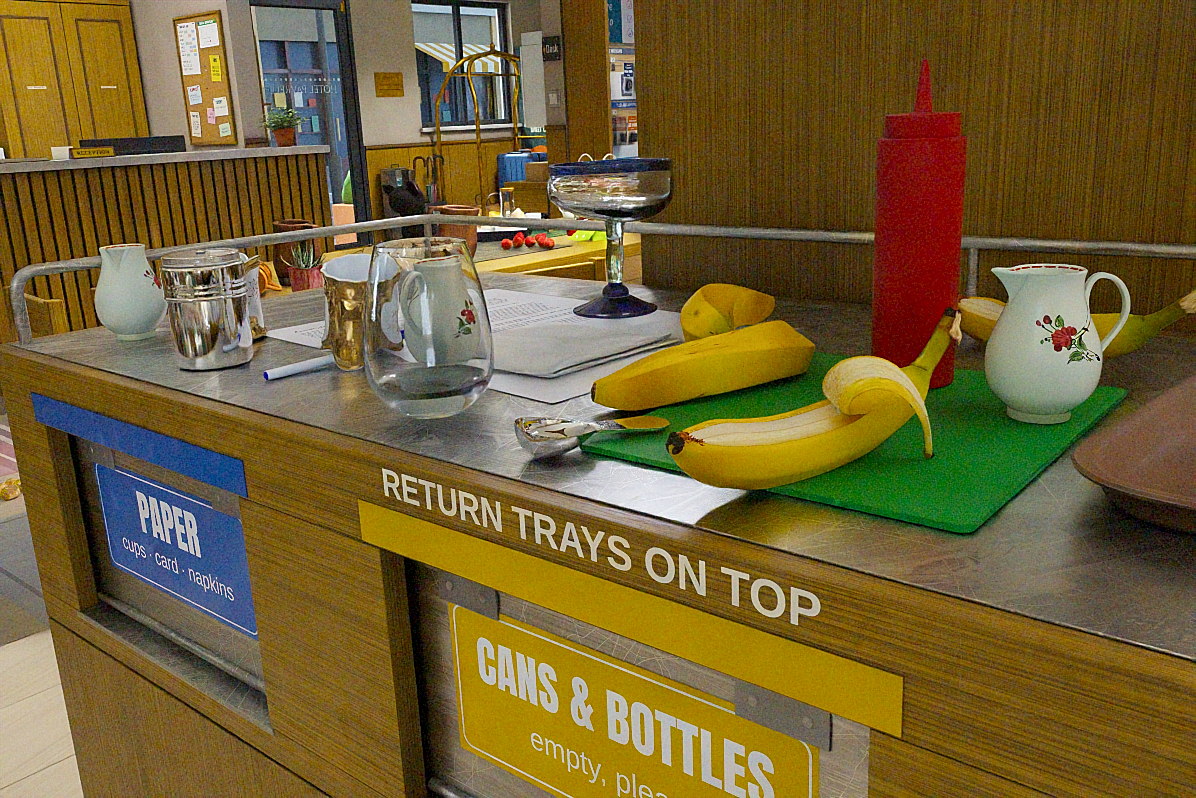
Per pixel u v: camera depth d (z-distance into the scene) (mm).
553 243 3474
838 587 423
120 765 1032
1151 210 836
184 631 917
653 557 487
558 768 615
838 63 979
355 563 667
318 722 747
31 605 2734
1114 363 744
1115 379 702
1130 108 829
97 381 847
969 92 907
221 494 810
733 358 669
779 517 492
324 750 751
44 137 6364
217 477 760
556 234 3911
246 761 840
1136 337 691
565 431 611
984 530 466
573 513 515
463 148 9513
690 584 475
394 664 669
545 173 6207
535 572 552
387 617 659
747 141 1062
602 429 600
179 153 5022
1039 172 885
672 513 502
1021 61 874
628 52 6174
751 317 922
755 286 1095
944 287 663
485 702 648
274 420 700
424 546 612
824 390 536
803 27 994
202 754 895
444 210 3085
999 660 384
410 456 612
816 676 447
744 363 674
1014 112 887
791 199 1044
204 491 831
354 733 717
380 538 640
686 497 522
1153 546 442
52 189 4643
